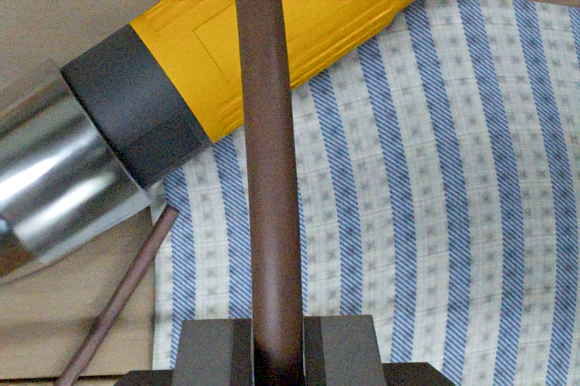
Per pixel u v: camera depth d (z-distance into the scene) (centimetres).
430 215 38.9
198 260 38.4
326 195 38.5
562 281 39.6
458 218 39.0
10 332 38.4
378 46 37.9
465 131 38.6
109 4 37.1
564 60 38.4
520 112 38.7
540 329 39.8
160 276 38.4
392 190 38.7
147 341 38.8
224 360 11.4
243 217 38.4
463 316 39.5
